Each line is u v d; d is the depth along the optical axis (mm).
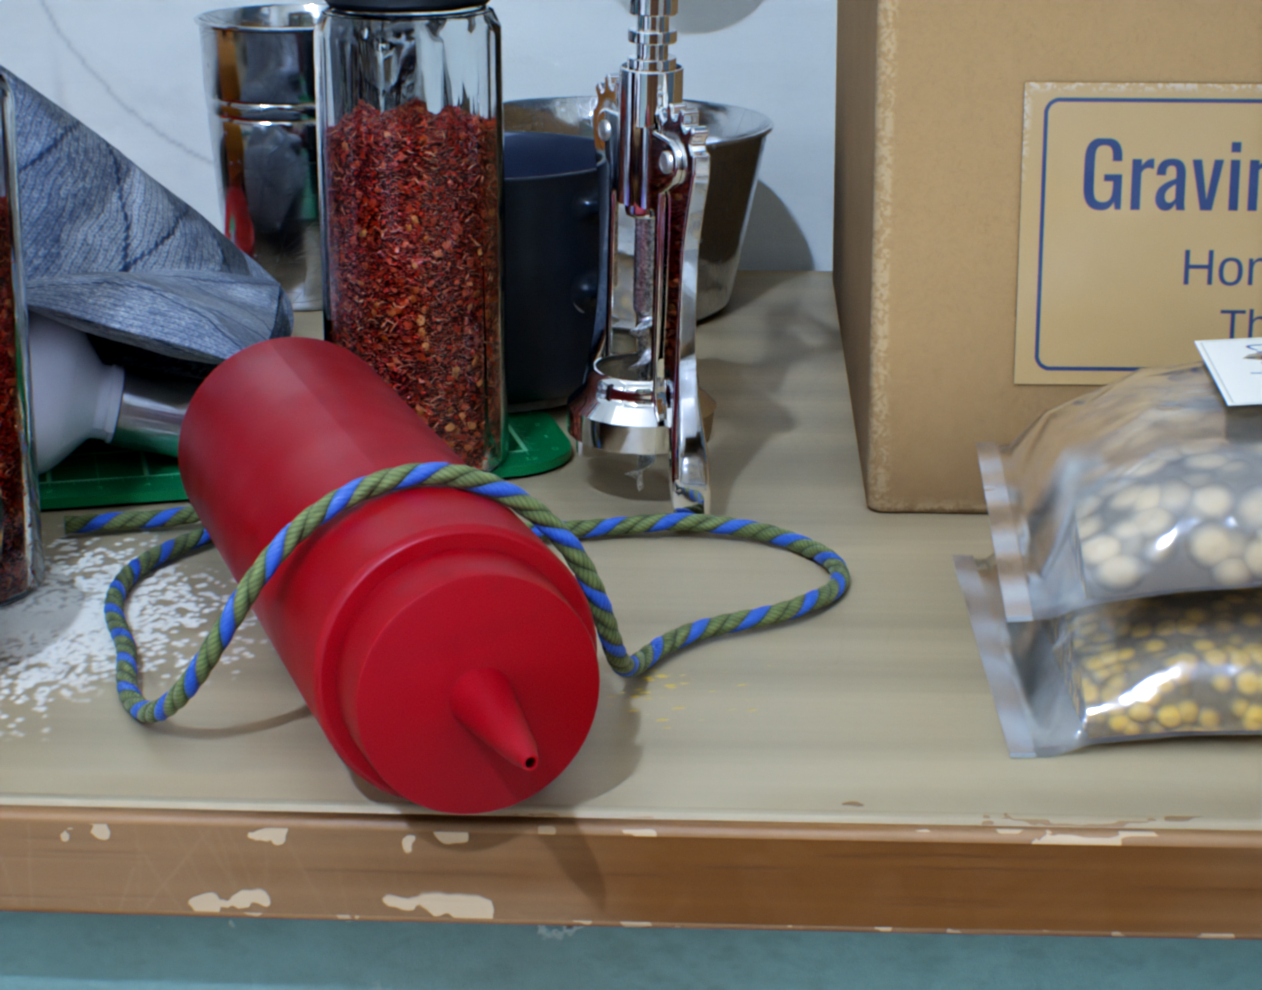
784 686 570
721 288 888
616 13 962
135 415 702
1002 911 506
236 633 603
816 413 781
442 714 486
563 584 504
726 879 507
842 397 799
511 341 752
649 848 506
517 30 966
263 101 883
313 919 515
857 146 756
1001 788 517
